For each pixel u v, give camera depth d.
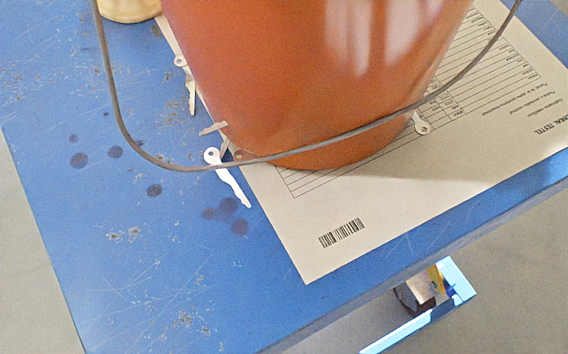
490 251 1.216
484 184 0.439
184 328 0.392
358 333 1.139
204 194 0.441
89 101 0.486
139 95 0.488
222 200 0.438
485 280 1.185
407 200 0.434
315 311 0.395
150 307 0.399
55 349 1.136
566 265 1.197
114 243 0.423
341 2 0.257
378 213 0.429
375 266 0.410
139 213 0.434
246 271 0.410
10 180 1.324
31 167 0.456
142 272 0.412
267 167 0.450
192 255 0.417
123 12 0.521
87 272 0.412
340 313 0.416
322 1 0.255
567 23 0.516
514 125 0.464
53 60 0.508
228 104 0.381
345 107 0.350
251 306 0.398
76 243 0.423
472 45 0.505
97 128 0.472
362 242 0.418
